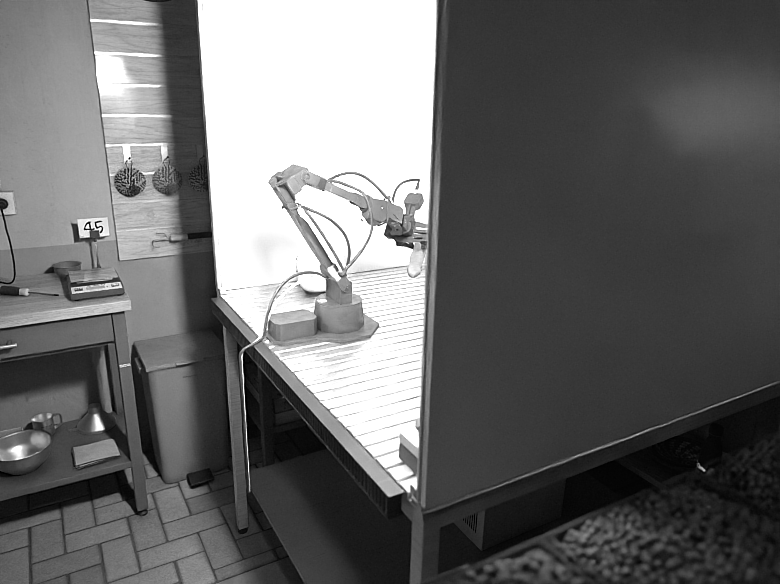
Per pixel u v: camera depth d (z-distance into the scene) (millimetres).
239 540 2139
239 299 1847
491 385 918
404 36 1990
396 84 2024
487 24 738
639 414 1138
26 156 2136
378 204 1572
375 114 2017
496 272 858
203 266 2561
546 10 775
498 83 770
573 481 2127
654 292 1055
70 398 2442
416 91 2069
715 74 973
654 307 1067
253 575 1986
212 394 2402
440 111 747
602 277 975
